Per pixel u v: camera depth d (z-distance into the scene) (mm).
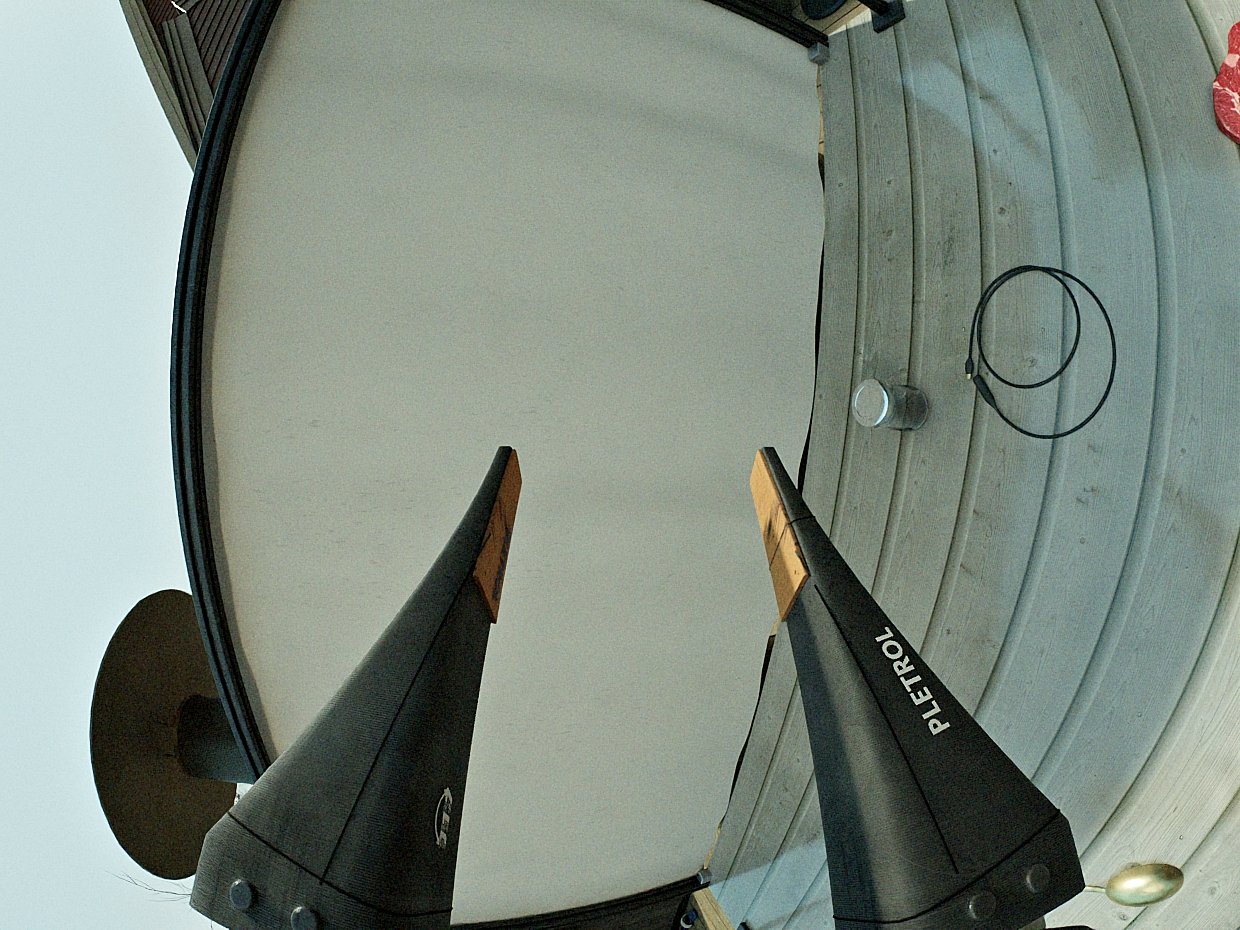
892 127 486
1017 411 378
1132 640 239
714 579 695
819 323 1314
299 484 476
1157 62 140
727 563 701
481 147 467
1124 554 260
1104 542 281
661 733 721
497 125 468
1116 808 200
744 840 758
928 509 489
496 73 457
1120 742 223
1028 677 337
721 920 1833
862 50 498
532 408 553
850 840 51
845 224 601
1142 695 216
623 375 582
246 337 419
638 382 590
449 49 428
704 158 562
